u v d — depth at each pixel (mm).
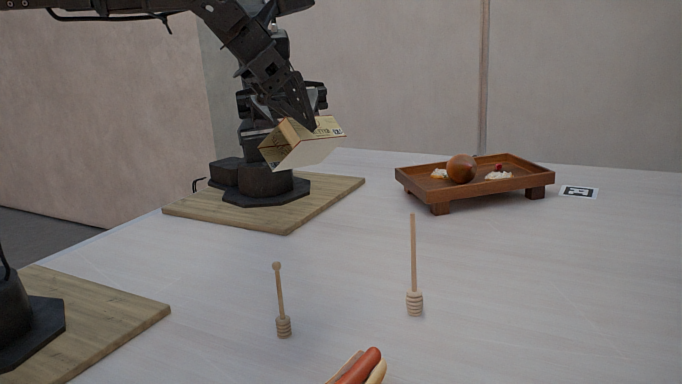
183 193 2691
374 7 2215
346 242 945
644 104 1829
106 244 1008
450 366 598
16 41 3002
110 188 3000
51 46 2853
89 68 2750
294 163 667
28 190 3475
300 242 958
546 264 817
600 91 1886
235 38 602
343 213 1086
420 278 800
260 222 1029
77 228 3225
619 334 635
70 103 2932
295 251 922
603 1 1793
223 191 1236
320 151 686
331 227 1017
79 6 559
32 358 641
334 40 2361
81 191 3160
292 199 1134
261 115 814
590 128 1942
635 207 1017
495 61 2036
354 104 2415
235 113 2573
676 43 1727
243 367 620
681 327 640
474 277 792
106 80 2712
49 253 2881
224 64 2468
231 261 900
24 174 3434
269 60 559
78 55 2761
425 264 843
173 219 1116
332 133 676
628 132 1883
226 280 834
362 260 872
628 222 951
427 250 892
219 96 2461
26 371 616
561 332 646
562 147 2013
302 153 651
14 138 3353
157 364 636
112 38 2586
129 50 2552
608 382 556
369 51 2291
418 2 2114
